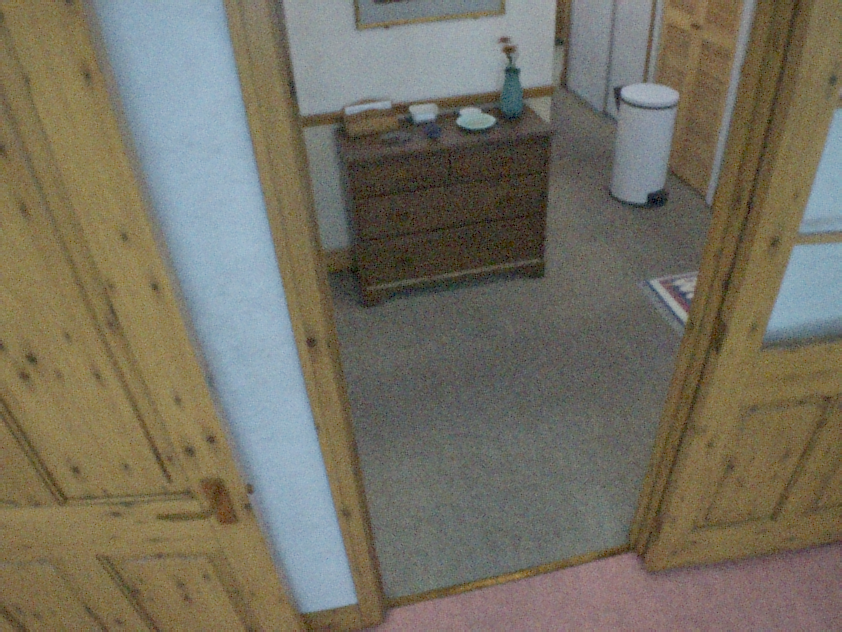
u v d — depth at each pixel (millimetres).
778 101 1136
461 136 2944
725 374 1504
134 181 819
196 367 1024
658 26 4140
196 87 936
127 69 897
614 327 3099
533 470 2455
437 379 2892
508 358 2972
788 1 1040
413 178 2963
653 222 3863
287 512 1582
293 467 1485
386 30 2911
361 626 1978
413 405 2773
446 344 3079
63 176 805
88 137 776
